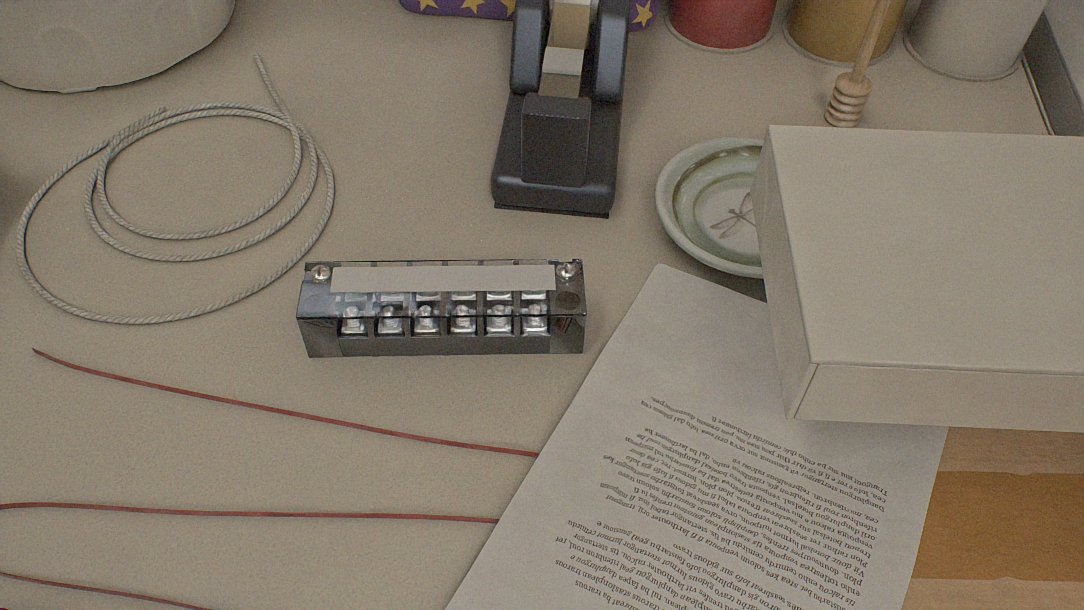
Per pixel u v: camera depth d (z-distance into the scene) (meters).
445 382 0.393
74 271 0.429
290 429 0.377
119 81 0.511
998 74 0.542
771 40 0.563
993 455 0.372
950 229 0.332
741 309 0.422
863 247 0.325
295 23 0.561
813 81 0.537
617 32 0.469
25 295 0.419
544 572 0.336
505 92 0.524
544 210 0.460
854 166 0.352
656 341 0.406
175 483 0.360
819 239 0.327
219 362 0.397
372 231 0.450
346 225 0.452
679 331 0.411
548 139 0.422
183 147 0.486
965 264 0.321
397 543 0.346
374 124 0.502
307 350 0.395
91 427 0.375
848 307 0.307
